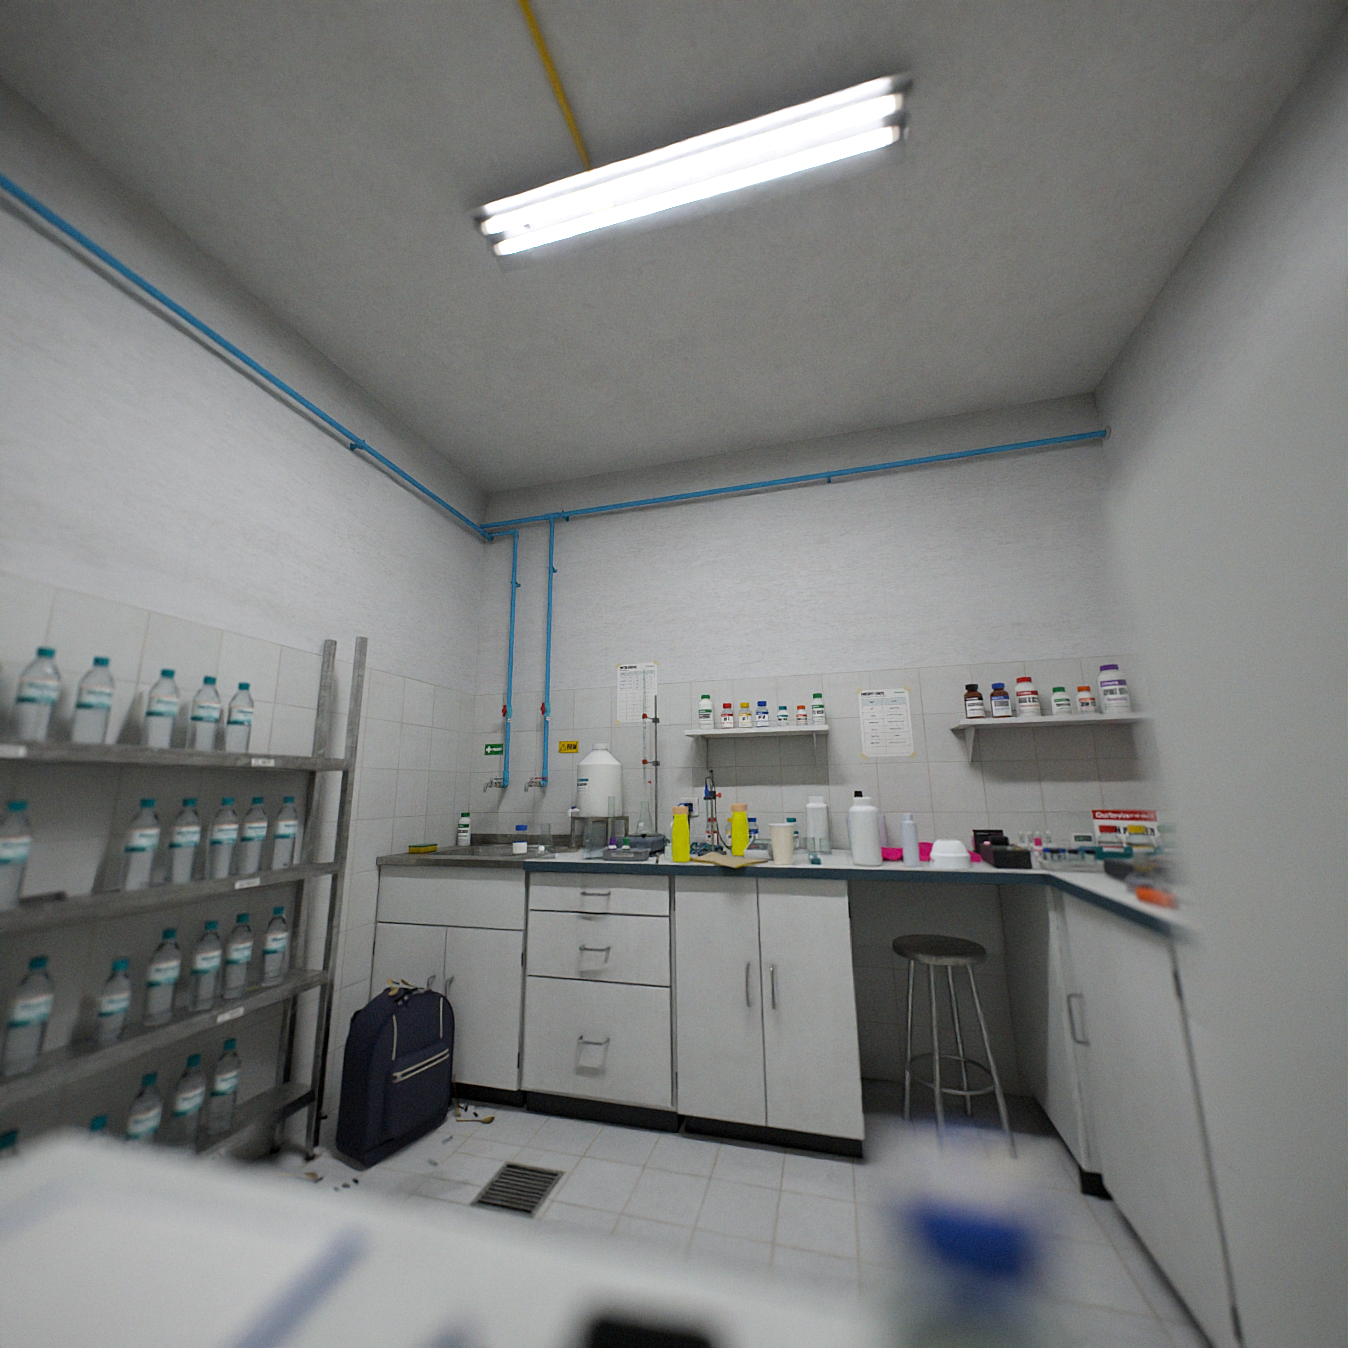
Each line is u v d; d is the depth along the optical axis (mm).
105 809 1501
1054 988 1734
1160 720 264
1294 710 188
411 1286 306
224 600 1838
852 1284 1338
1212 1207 1074
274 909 1837
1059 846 2249
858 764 2520
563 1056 2037
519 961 2147
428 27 1312
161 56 1358
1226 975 230
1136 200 1718
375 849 2372
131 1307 291
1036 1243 176
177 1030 1475
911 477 2699
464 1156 1825
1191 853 248
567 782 2875
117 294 1605
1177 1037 1150
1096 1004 1512
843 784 2521
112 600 1547
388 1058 1844
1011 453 2597
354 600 2352
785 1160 1787
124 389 1606
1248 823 212
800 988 1874
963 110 1485
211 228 1771
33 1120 1331
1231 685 216
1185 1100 1137
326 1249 326
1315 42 1356
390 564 2564
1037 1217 179
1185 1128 1143
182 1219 351
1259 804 206
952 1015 2038
